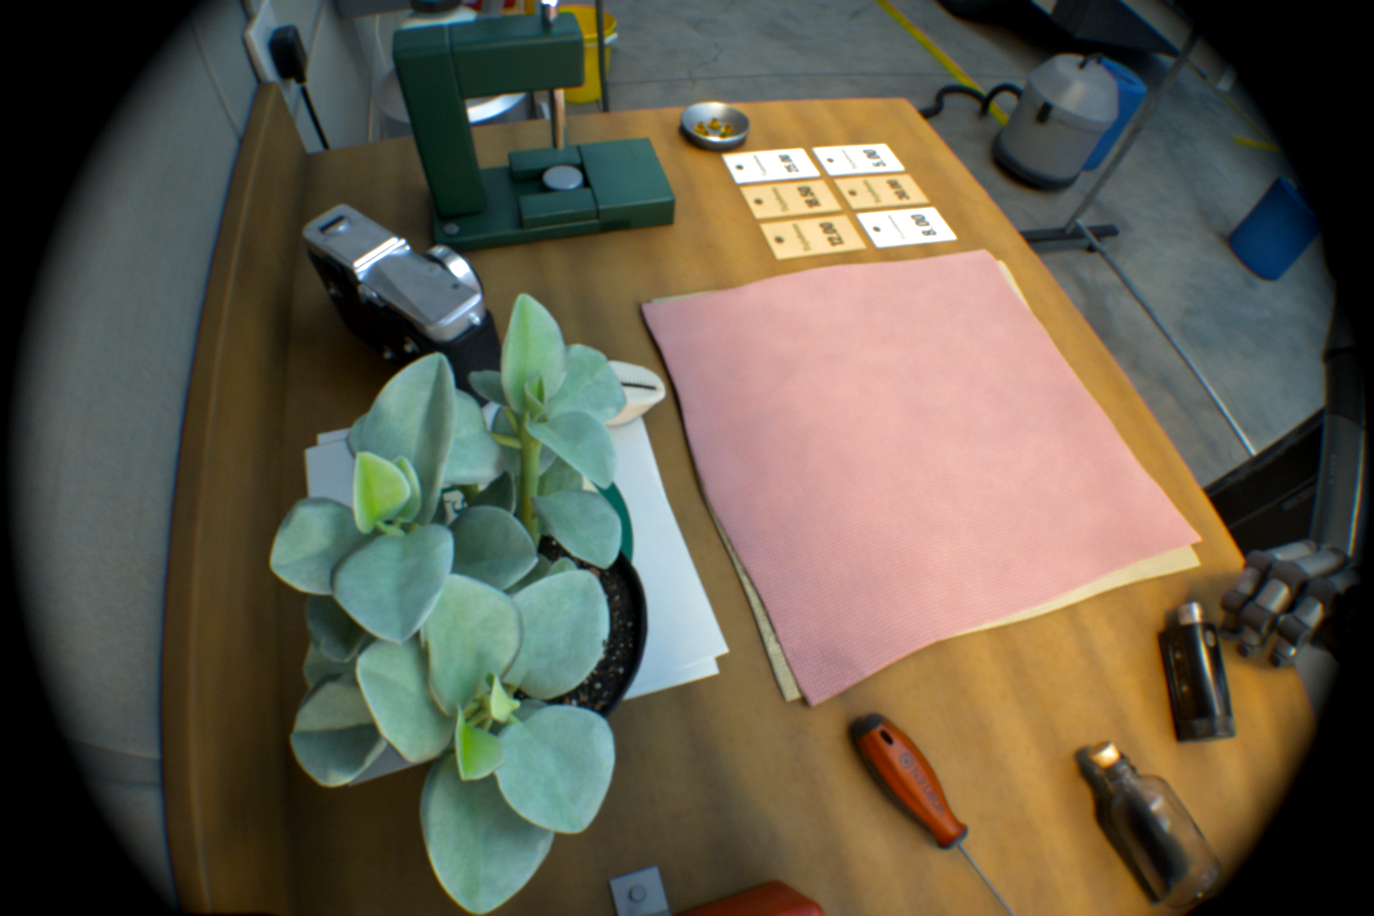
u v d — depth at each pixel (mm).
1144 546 384
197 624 237
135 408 249
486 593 140
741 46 2453
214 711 233
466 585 137
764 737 311
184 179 316
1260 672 348
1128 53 3069
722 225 502
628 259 472
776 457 392
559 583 172
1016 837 294
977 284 493
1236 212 2307
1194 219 2206
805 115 602
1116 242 2037
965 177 576
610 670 245
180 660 227
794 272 482
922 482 391
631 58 2320
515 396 184
